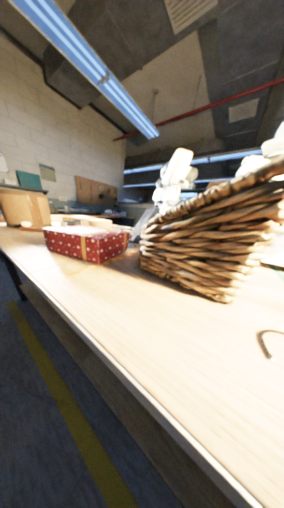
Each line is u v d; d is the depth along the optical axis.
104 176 2.963
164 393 0.093
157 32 1.098
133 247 0.467
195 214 0.175
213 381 0.102
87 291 0.200
